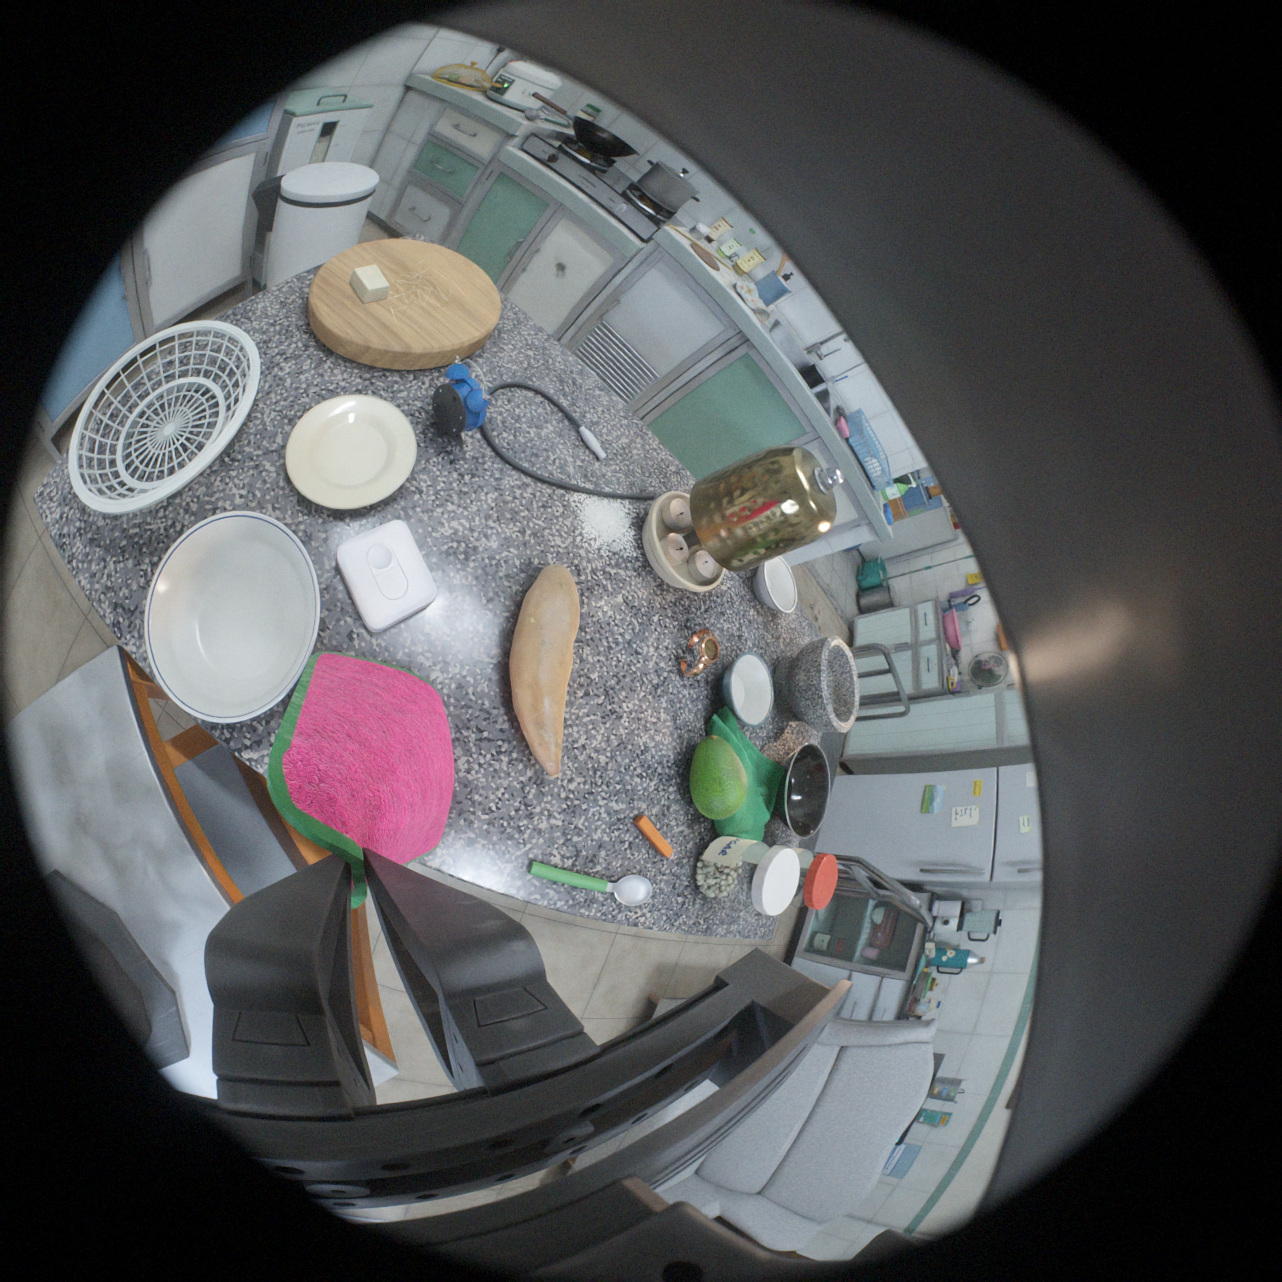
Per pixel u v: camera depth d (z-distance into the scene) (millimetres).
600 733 385
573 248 963
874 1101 644
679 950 1329
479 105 374
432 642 290
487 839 285
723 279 998
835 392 1592
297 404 212
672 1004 1028
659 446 538
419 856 226
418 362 287
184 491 139
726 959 1491
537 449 393
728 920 452
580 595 401
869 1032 839
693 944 1384
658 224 872
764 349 1128
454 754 284
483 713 309
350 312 216
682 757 454
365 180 340
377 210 750
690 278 992
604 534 436
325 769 88
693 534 478
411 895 61
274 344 184
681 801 439
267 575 194
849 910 2024
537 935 983
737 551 402
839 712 612
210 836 315
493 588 336
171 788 130
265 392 187
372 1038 176
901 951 1597
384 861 79
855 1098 694
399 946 63
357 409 247
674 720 457
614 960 1129
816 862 446
